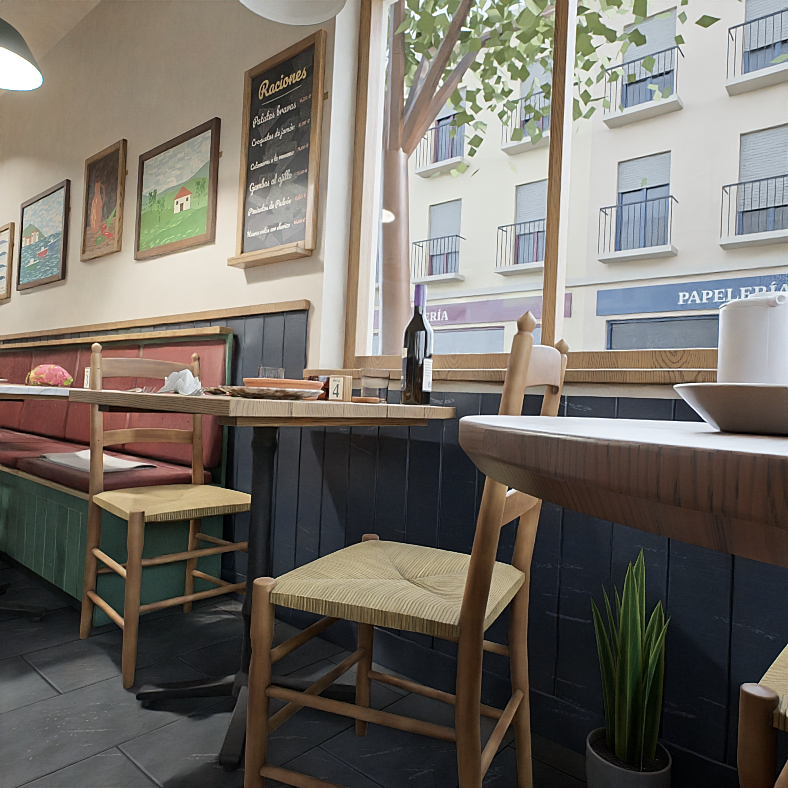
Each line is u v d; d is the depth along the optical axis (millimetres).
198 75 2483
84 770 1147
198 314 2354
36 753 1193
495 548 835
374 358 1895
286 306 1990
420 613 872
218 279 2316
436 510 1562
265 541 1409
